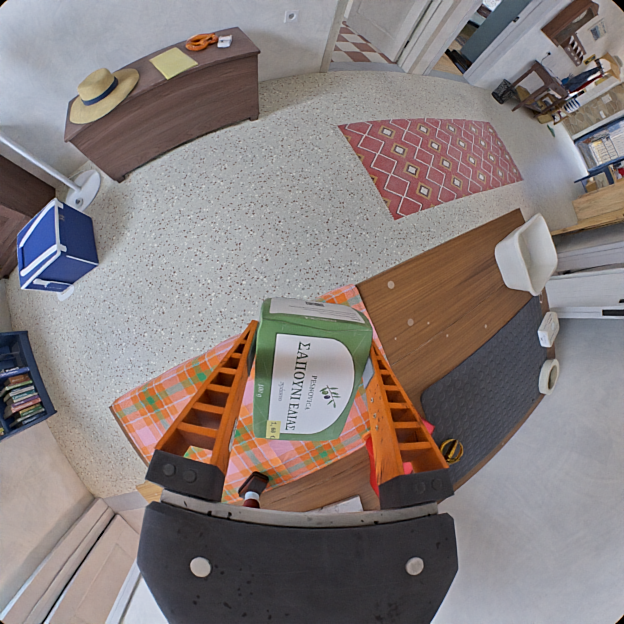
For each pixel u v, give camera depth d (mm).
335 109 1130
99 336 923
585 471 193
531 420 442
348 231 1138
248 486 297
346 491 350
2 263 605
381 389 100
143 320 973
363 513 59
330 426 135
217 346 334
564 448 287
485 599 119
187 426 70
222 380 99
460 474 393
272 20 585
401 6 665
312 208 1107
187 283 1012
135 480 935
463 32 1560
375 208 1163
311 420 131
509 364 410
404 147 1199
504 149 1413
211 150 1016
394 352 360
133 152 789
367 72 1176
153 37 413
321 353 114
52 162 648
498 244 393
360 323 114
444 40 810
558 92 922
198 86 638
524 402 429
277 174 1077
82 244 784
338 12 590
